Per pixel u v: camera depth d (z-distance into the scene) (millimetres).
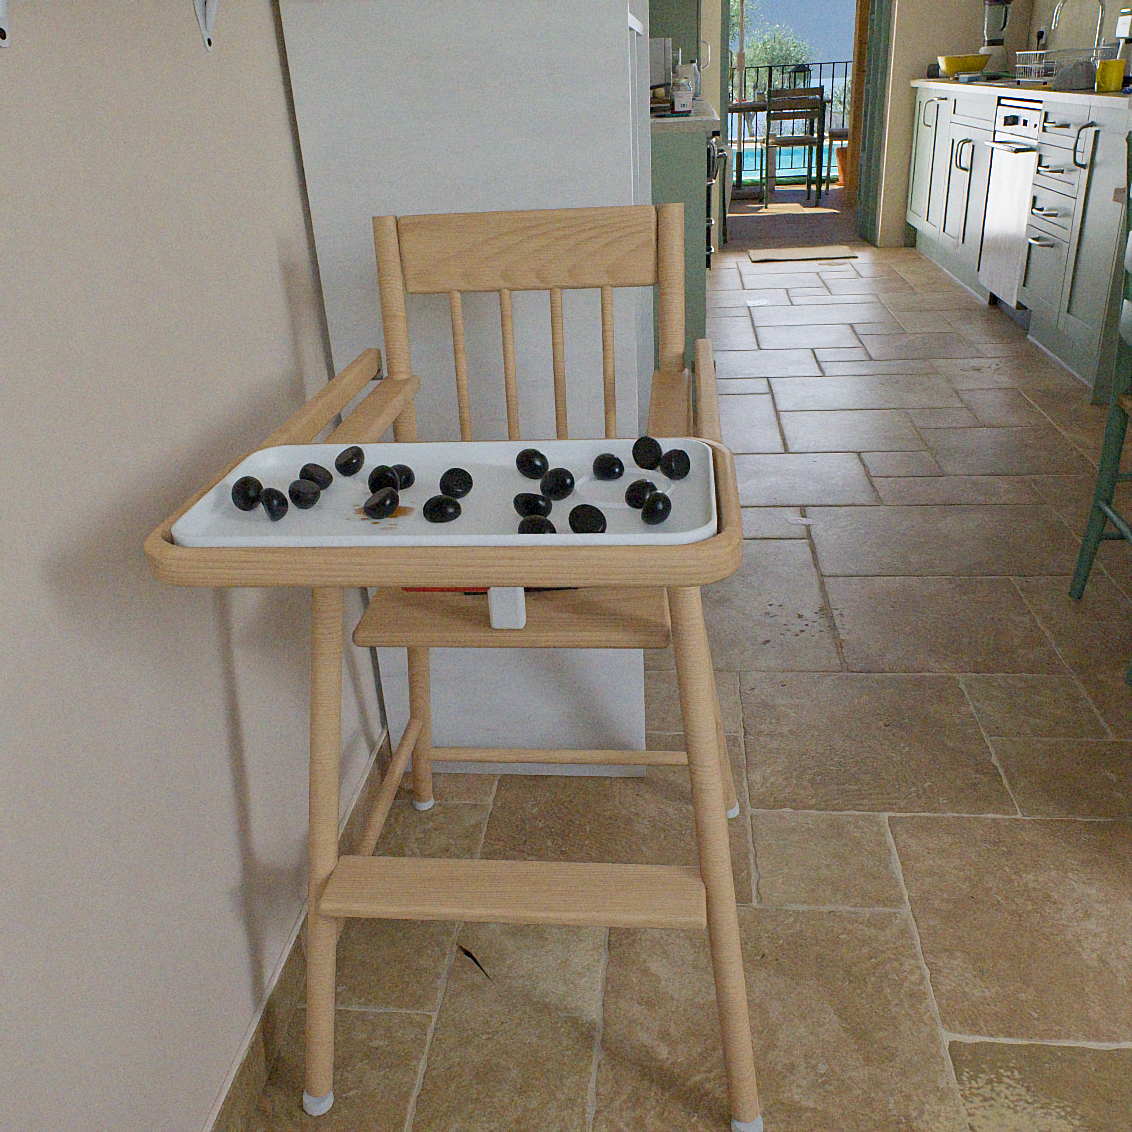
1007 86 4259
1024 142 4029
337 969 1392
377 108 1321
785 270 5750
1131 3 4378
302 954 1356
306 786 1405
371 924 1463
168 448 1031
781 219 7551
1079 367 3631
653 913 1035
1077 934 1378
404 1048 1273
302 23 1287
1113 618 2121
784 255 6147
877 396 3566
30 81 815
